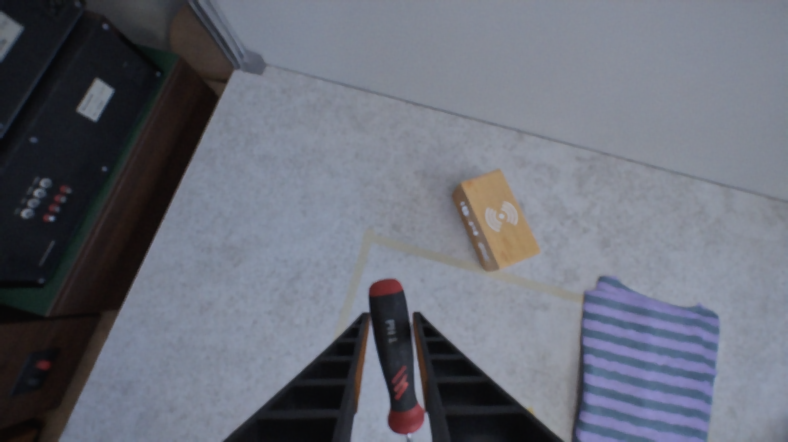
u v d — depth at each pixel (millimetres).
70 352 531
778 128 388
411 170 522
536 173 527
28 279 426
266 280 475
